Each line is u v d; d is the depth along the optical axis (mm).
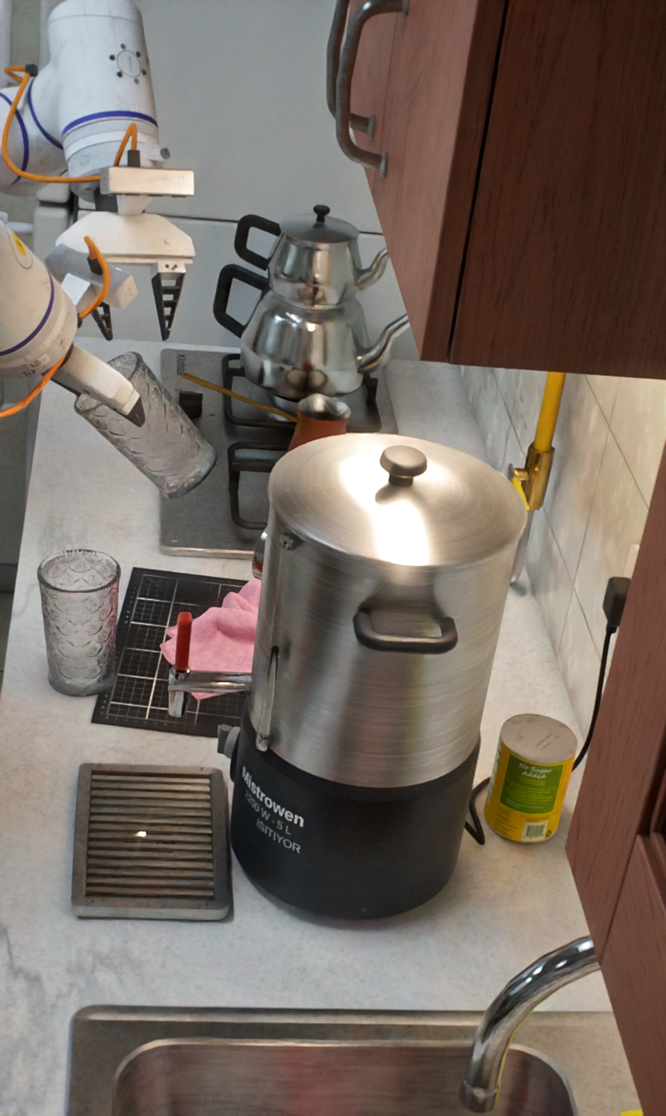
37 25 2908
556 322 1126
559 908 1575
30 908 1487
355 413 2370
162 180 1653
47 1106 1307
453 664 1387
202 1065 1393
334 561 1330
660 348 1144
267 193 2459
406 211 1219
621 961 637
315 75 2375
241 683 1480
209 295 2534
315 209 2231
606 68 1038
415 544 1330
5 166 1752
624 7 1019
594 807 682
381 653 1360
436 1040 1413
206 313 2548
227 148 2417
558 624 1926
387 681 1374
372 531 1336
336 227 2238
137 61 1719
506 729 1634
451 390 2502
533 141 1058
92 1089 1323
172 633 1867
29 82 1774
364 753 1412
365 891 1488
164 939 1476
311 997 1440
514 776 1614
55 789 1627
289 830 1471
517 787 1617
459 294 1113
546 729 1641
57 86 1721
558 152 1063
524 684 1879
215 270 2514
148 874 1524
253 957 1471
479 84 1037
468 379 2492
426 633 1355
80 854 1531
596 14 1020
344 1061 1408
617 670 662
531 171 1068
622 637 658
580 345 1136
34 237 2462
